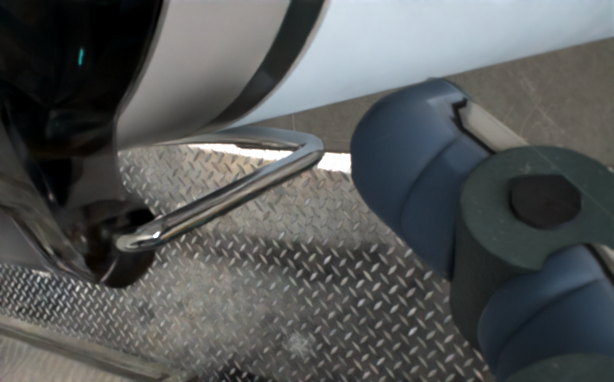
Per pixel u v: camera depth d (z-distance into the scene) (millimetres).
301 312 1672
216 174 1734
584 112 293
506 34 166
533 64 301
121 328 2106
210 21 98
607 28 218
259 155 1639
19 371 2141
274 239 1670
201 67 104
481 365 1420
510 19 159
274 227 1662
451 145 82
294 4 107
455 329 1437
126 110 102
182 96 107
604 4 192
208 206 110
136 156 1892
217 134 149
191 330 1920
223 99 115
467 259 77
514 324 72
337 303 1602
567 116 297
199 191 1782
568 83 294
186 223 107
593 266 70
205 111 116
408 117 86
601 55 284
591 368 55
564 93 296
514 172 78
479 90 318
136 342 2078
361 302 1562
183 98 108
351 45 124
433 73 166
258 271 1724
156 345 2025
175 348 1978
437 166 82
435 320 1461
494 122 85
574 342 67
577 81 292
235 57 107
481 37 158
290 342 1715
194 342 1924
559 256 71
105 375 2065
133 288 2028
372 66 137
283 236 1652
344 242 1553
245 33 104
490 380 1416
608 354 65
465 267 78
